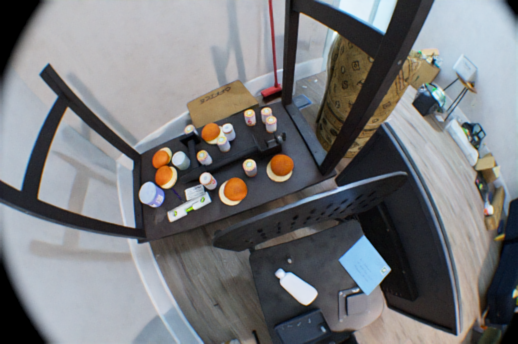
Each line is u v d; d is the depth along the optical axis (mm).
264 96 1199
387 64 216
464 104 1096
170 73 764
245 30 801
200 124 897
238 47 885
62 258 218
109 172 790
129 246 672
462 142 1076
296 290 380
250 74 1131
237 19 710
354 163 683
